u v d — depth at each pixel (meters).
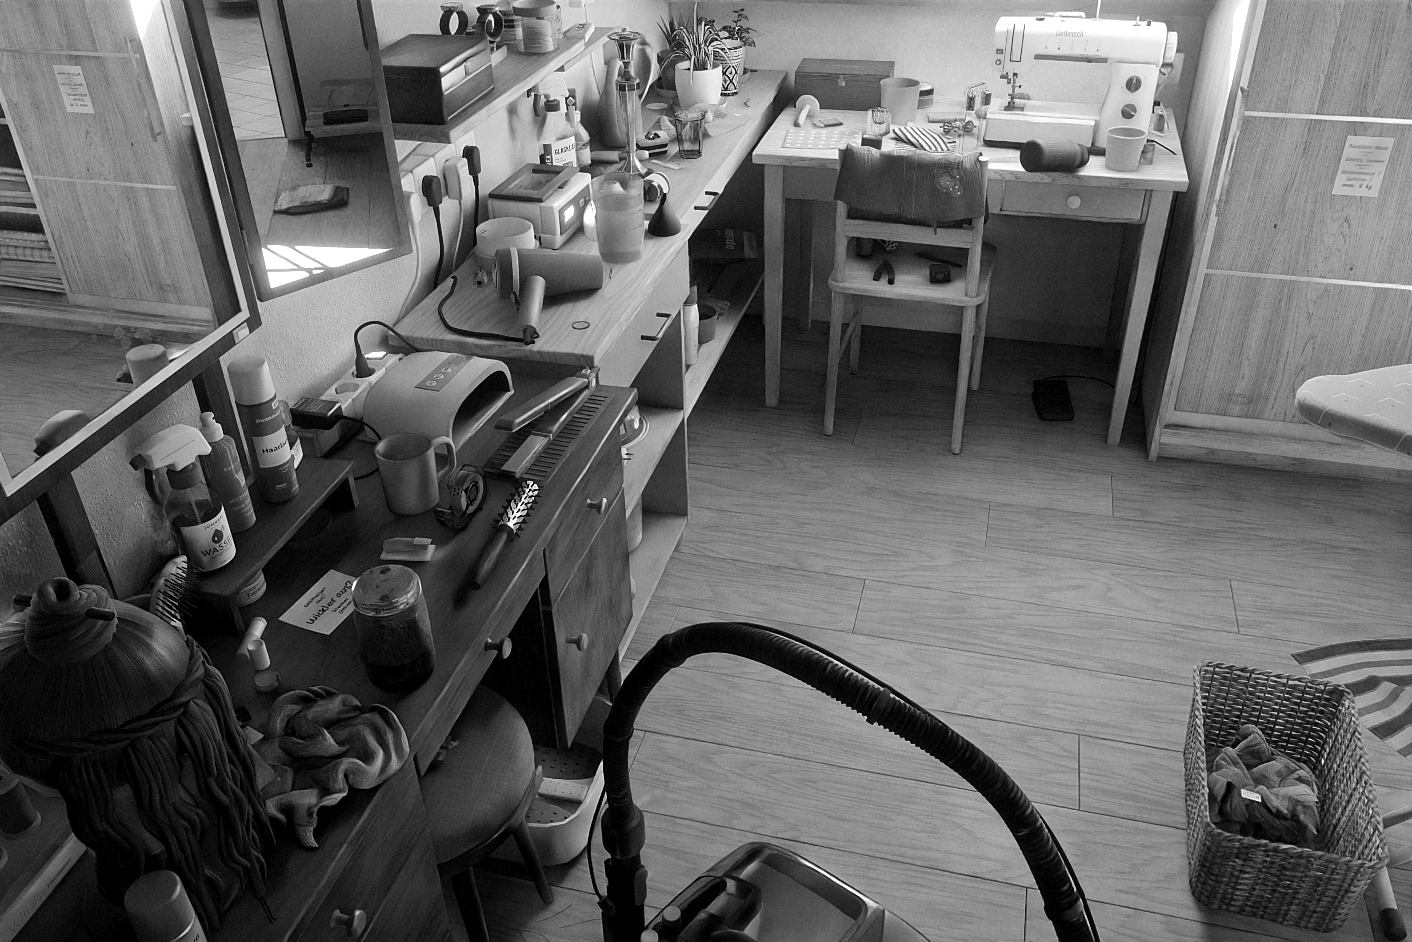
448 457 1.670
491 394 1.894
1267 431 3.015
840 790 2.179
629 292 2.143
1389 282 2.747
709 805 2.156
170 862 0.988
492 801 1.583
